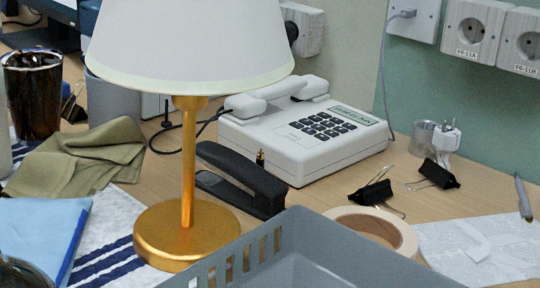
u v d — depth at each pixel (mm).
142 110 968
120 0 517
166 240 636
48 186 761
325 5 1037
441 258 664
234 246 576
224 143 887
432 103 932
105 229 688
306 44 1036
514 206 775
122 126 864
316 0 1049
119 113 891
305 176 788
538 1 783
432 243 691
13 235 641
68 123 958
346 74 1039
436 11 882
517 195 802
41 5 1211
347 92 1047
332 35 1041
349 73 1034
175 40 496
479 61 820
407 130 976
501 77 843
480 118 880
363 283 601
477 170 864
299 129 854
